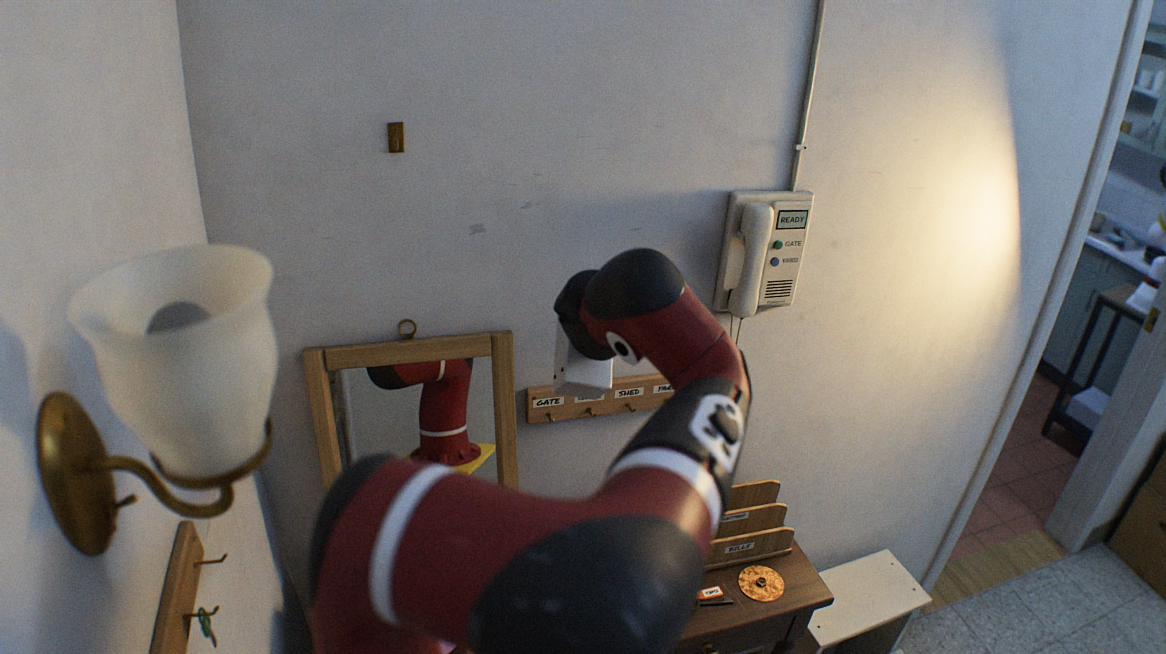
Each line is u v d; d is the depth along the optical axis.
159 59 0.695
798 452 1.507
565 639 0.324
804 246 1.191
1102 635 2.031
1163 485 2.196
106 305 0.418
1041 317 1.561
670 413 0.546
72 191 0.481
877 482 1.669
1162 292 1.979
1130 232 3.414
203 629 0.605
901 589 1.662
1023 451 3.014
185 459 0.422
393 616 0.370
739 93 1.047
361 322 1.044
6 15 0.361
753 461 1.474
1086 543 2.412
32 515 0.379
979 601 2.202
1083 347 2.873
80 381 0.481
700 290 1.208
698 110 1.041
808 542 1.703
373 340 1.065
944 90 1.156
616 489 0.425
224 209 0.894
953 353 1.519
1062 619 2.109
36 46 0.408
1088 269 3.262
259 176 0.889
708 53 1.000
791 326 1.315
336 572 0.374
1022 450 3.021
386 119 0.909
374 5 0.830
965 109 1.191
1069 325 3.423
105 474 0.472
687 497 0.433
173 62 0.747
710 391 0.601
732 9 0.975
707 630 1.143
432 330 1.089
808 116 1.102
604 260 1.122
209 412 0.401
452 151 0.960
